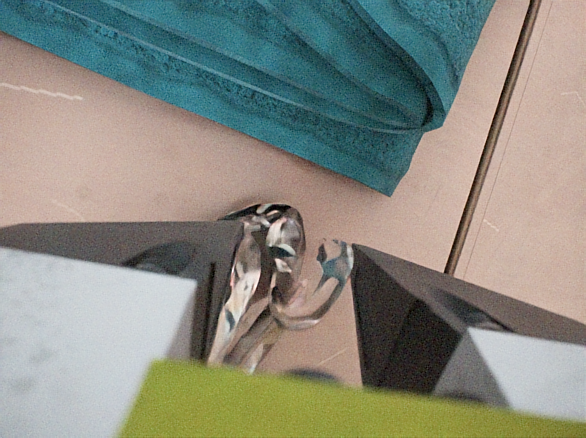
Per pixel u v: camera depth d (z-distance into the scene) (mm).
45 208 115
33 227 56
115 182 121
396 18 108
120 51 103
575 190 198
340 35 110
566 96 185
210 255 61
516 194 183
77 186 117
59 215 116
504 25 165
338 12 109
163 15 96
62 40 98
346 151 129
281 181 140
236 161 133
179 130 125
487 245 181
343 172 130
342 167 130
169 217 128
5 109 108
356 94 119
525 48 172
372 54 114
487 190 176
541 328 55
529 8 174
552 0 173
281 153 138
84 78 113
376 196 155
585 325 62
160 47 101
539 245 194
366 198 154
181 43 103
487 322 52
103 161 118
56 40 98
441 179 165
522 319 58
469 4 110
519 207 185
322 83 114
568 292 208
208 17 100
